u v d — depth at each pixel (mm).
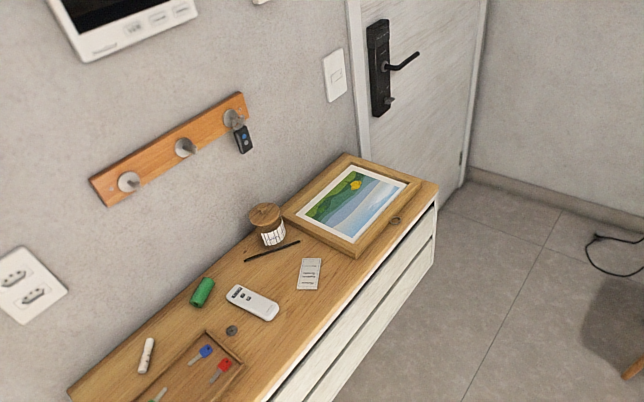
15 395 674
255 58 816
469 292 1728
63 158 601
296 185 1077
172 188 771
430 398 1426
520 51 1699
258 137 902
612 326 1524
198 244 876
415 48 1316
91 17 544
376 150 1356
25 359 665
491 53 1784
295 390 788
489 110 1957
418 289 1778
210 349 754
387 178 1058
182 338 790
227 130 807
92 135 621
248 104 845
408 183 1021
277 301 823
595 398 1348
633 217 1800
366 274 860
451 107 1749
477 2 1569
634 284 1641
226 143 836
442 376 1478
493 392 1410
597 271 1712
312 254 906
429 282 1797
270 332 770
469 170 2245
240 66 794
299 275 860
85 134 613
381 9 1093
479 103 1970
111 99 624
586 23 1488
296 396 801
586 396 1357
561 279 1709
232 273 899
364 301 906
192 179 801
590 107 1653
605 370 1410
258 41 806
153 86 670
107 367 766
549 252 1823
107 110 626
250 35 786
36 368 686
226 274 900
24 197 578
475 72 1793
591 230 1882
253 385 696
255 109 865
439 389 1445
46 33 530
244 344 759
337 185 1067
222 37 739
